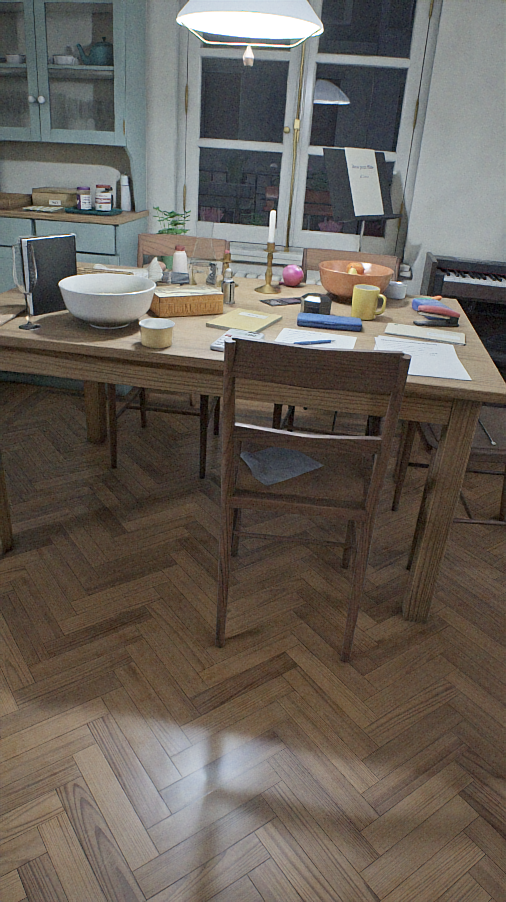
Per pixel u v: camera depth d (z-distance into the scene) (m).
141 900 1.082
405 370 1.253
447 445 1.541
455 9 2.574
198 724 1.436
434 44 2.694
